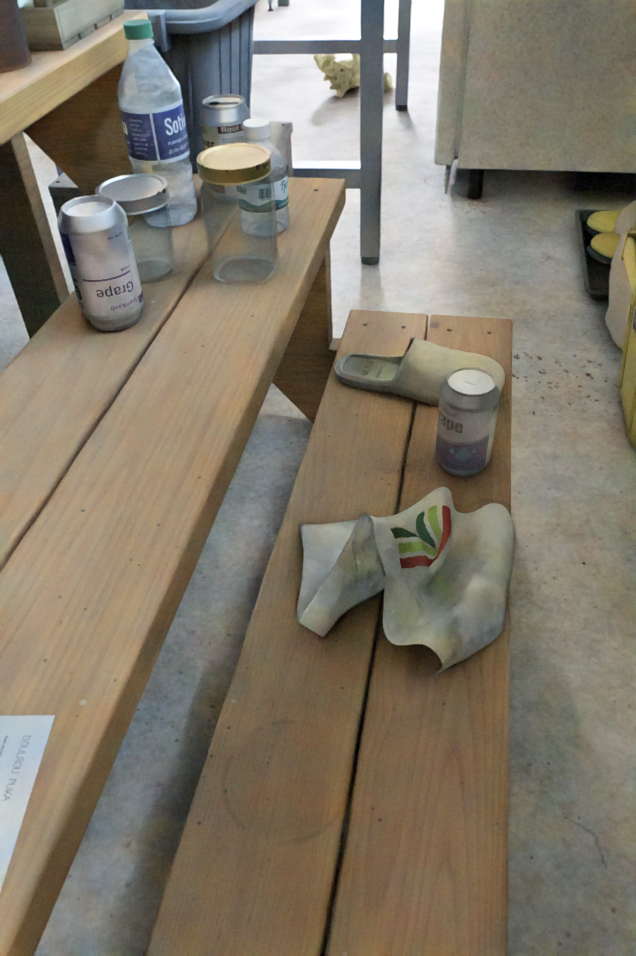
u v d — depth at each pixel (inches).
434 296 64.95
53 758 17.03
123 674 18.62
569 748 33.92
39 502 23.49
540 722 34.92
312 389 49.36
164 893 22.49
